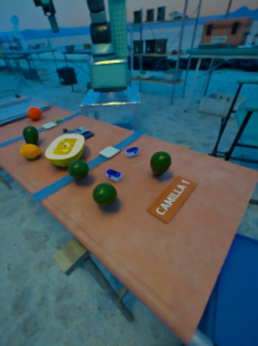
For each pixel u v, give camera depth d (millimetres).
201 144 1663
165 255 386
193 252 388
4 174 1493
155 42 2391
